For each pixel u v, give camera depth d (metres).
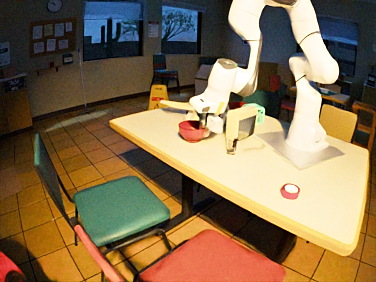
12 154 2.065
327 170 0.671
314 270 0.952
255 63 0.722
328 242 0.380
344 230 0.397
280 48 5.195
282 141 0.876
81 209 0.857
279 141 0.875
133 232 0.800
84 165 2.038
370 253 0.937
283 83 5.448
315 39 0.628
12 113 2.456
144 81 4.938
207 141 0.889
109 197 0.968
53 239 1.089
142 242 1.222
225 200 1.664
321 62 0.628
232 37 6.153
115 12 3.758
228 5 5.859
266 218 0.505
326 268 0.942
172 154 0.775
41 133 2.761
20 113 2.572
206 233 0.797
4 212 1.161
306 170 0.678
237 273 0.611
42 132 2.799
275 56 5.377
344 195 0.527
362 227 1.194
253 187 0.597
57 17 2.940
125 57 4.350
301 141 0.794
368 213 1.325
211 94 0.717
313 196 0.541
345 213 0.453
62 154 2.212
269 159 0.754
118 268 1.002
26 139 2.523
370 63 3.534
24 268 0.789
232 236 1.303
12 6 2.157
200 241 0.754
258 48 0.696
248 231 1.339
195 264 0.651
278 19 4.936
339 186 0.574
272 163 0.727
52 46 3.086
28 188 1.532
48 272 0.835
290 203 0.521
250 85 0.745
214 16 5.897
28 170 1.803
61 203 0.623
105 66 4.094
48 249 0.997
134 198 0.980
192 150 0.809
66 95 3.645
